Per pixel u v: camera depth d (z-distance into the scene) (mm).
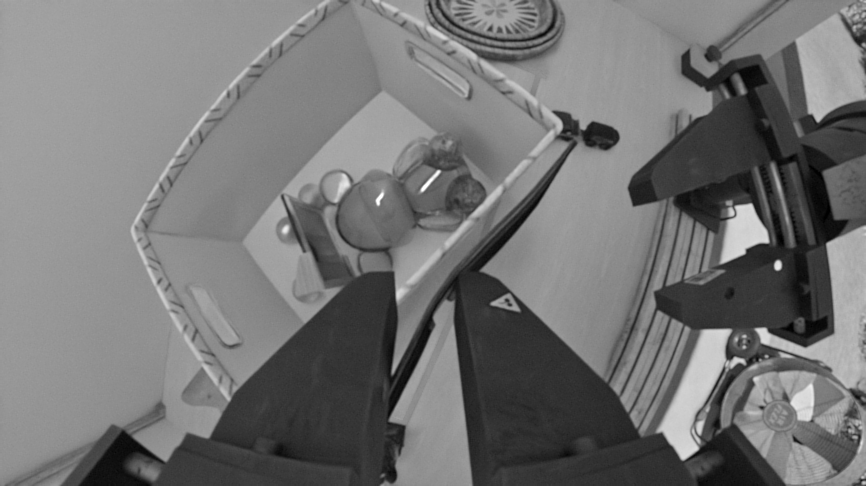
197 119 331
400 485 360
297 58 241
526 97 187
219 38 292
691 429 1007
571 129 356
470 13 401
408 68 285
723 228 1097
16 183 115
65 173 163
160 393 388
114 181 230
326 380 54
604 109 394
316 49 250
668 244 332
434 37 200
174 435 366
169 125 286
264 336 286
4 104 87
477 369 59
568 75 402
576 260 378
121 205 251
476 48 379
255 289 344
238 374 208
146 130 252
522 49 371
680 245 330
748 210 1091
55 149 145
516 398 51
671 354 317
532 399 50
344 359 60
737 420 821
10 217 116
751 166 69
